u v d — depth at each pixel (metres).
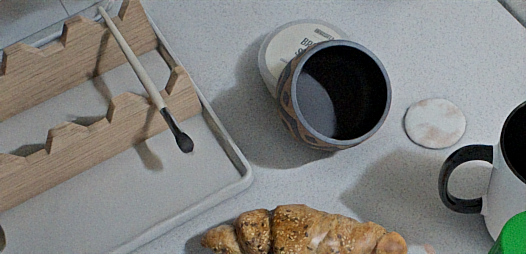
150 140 0.627
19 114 0.638
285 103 0.562
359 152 0.628
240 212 0.603
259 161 0.624
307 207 0.565
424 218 0.601
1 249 0.538
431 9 0.698
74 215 0.596
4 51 0.588
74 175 0.609
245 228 0.554
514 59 0.672
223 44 0.679
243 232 0.554
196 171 0.614
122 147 0.616
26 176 0.578
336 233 0.550
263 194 0.610
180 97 0.609
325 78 0.613
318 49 0.548
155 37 0.659
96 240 0.586
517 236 0.274
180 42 0.680
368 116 0.624
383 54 0.674
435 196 0.610
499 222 0.550
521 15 0.690
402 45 0.679
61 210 0.597
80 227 0.591
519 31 0.687
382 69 0.565
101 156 0.610
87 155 0.599
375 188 0.613
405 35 0.684
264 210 0.568
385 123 0.641
